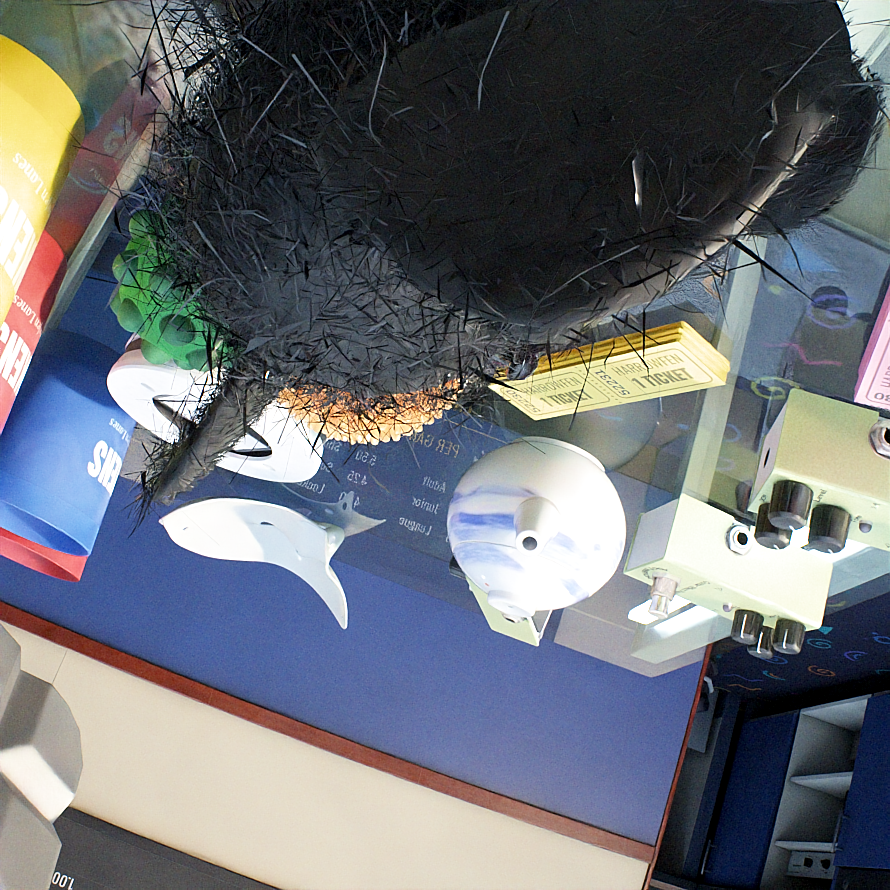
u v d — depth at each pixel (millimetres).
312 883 2086
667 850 4454
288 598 2288
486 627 2340
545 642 2349
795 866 3680
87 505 540
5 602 2177
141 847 2042
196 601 2251
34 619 2164
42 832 72
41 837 71
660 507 494
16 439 524
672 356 359
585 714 2305
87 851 2025
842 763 3942
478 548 453
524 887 2152
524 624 612
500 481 451
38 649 2160
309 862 2100
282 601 2284
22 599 2186
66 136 348
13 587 2192
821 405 359
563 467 453
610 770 2268
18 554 705
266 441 482
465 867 2148
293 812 2132
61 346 554
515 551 443
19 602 2183
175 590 2252
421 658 2290
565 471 451
